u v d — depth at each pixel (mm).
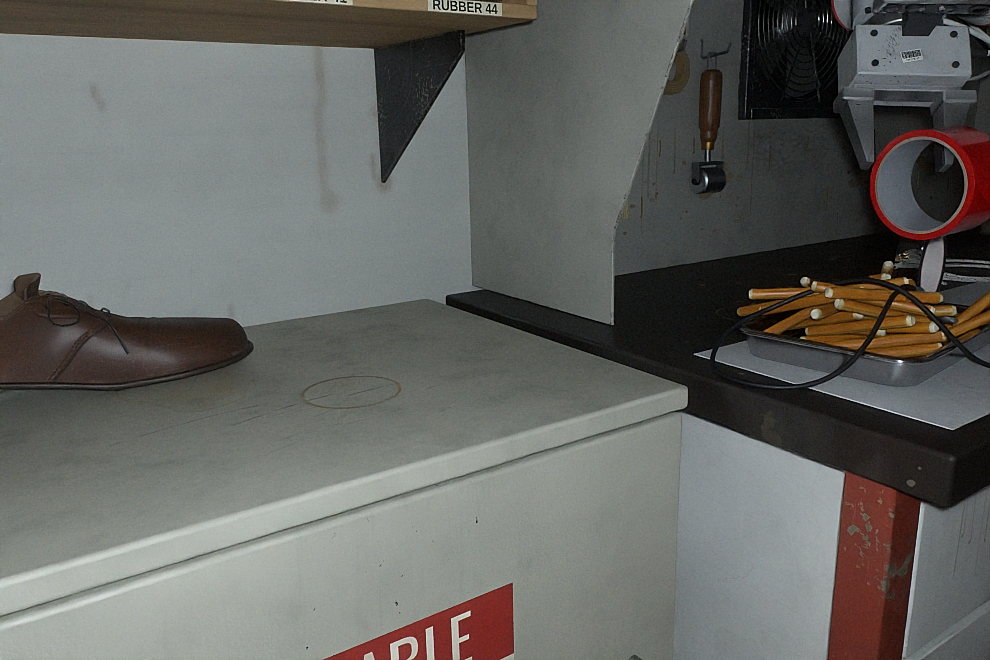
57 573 396
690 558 787
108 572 410
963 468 510
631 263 1138
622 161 791
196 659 447
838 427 566
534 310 925
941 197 1596
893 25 688
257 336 834
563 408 601
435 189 1015
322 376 693
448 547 535
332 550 484
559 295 913
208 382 683
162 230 838
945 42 679
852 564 585
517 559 574
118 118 794
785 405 602
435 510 523
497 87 952
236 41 828
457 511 534
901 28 686
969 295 944
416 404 617
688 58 1084
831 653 613
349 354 759
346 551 490
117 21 666
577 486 594
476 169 1020
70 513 450
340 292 967
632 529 640
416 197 1002
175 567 434
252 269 900
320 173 924
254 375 700
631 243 1130
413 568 522
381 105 936
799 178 1321
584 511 604
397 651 527
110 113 789
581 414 588
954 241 1375
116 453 534
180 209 844
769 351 698
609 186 813
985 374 652
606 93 796
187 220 850
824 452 579
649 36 735
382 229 983
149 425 584
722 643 767
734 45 1172
